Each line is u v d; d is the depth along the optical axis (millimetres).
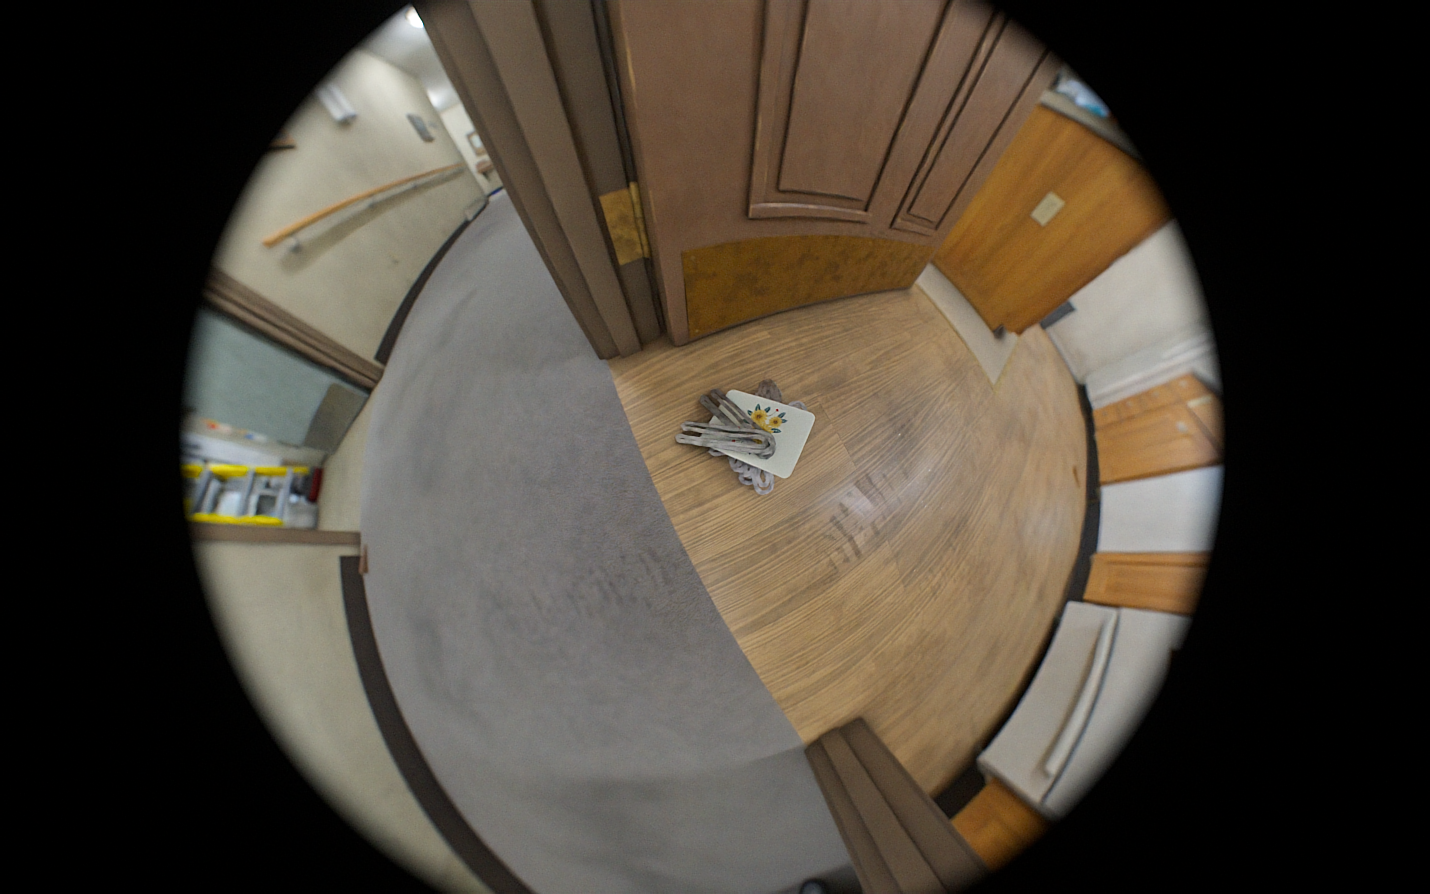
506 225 948
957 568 293
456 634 258
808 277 386
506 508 365
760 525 357
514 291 577
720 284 337
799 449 313
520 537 349
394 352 613
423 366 520
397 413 461
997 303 447
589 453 396
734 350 451
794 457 311
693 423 387
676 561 343
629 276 304
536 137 70
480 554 333
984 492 339
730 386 428
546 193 133
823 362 443
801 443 316
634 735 220
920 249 355
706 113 88
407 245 598
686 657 290
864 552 333
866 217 246
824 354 450
